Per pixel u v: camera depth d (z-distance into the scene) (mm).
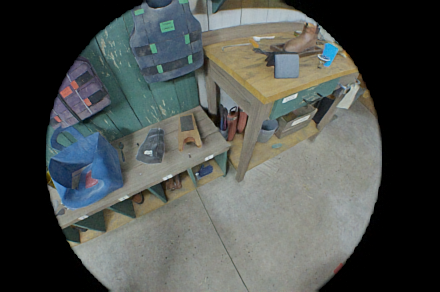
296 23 854
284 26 845
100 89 580
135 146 898
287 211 1098
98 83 561
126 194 734
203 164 1258
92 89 553
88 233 975
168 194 1130
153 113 926
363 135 1460
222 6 638
